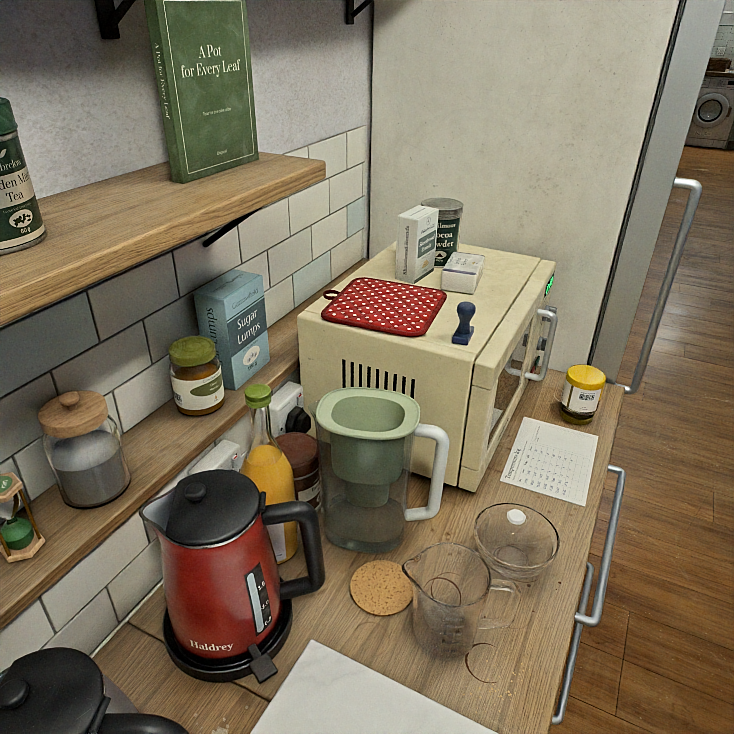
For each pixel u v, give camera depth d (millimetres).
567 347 1347
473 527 961
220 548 651
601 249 1210
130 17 706
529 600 846
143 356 856
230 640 717
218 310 887
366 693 703
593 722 1566
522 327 1016
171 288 872
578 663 1705
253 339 973
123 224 584
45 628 685
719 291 3916
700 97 7544
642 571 1983
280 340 1103
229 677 734
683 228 1156
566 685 1198
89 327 755
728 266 4290
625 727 1556
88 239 547
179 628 723
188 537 644
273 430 1008
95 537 707
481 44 1131
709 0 949
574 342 1334
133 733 505
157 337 872
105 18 668
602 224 1186
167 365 907
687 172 6645
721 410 2773
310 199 1161
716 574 1977
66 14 635
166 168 774
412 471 1049
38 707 502
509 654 776
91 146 702
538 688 738
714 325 3503
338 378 1023
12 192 500
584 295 1272
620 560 2021
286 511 698
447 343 923
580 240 1221
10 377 673
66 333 726
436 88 1207
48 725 491
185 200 655
